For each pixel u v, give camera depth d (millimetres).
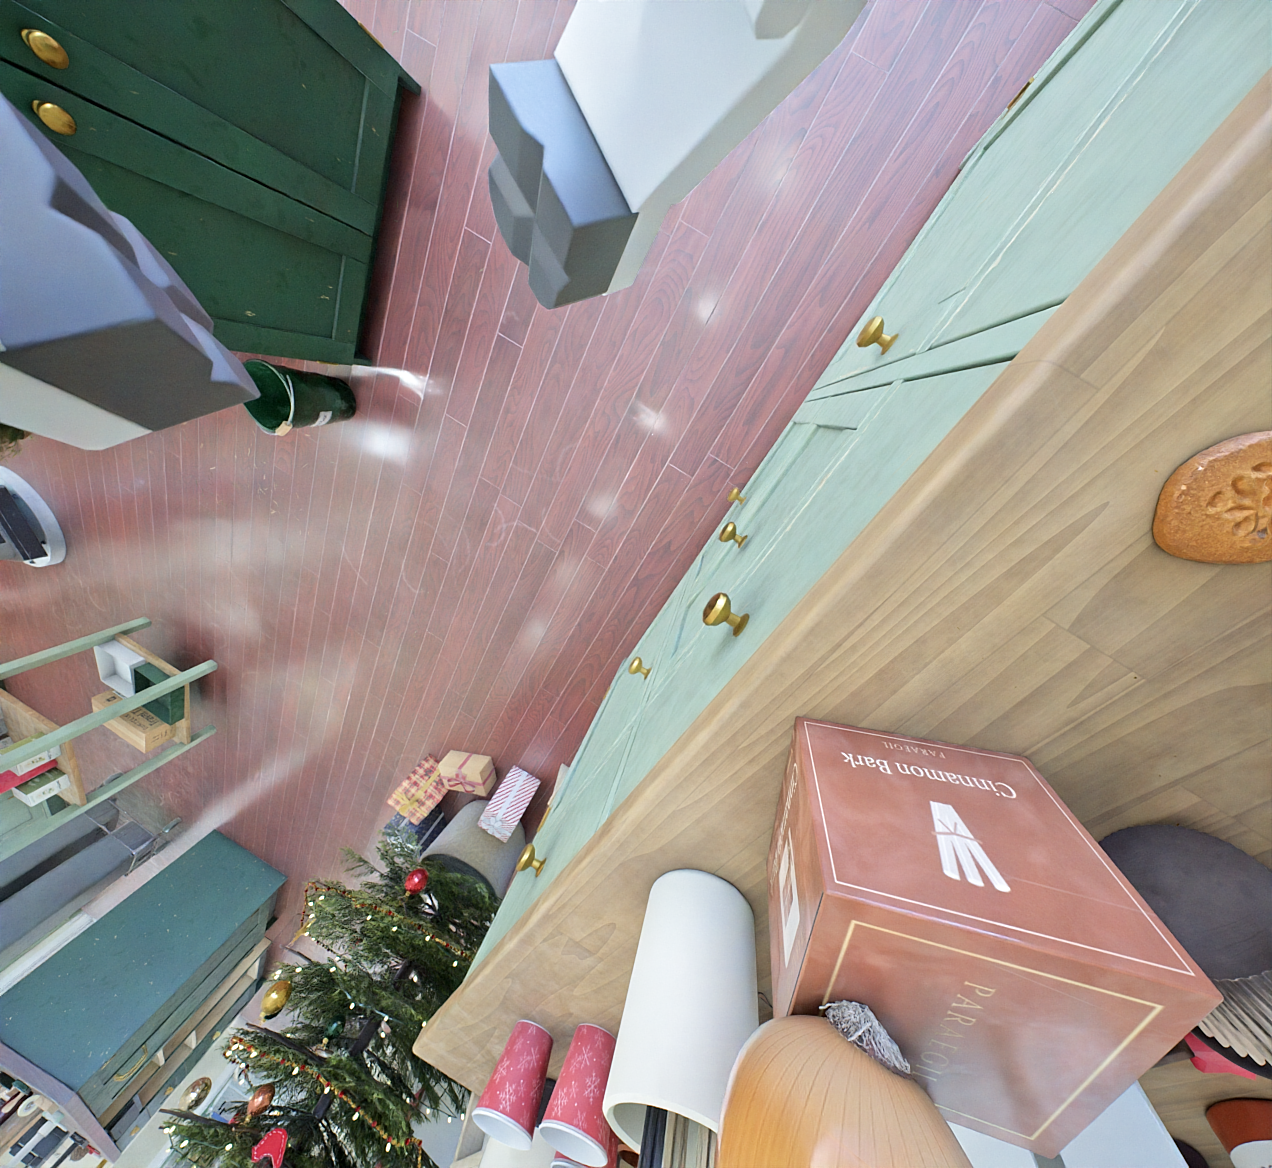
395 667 1549
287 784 2094
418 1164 902
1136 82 221
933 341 283
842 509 259
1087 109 269
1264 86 101
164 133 584
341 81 727
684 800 221
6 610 2161
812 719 181
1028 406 123
